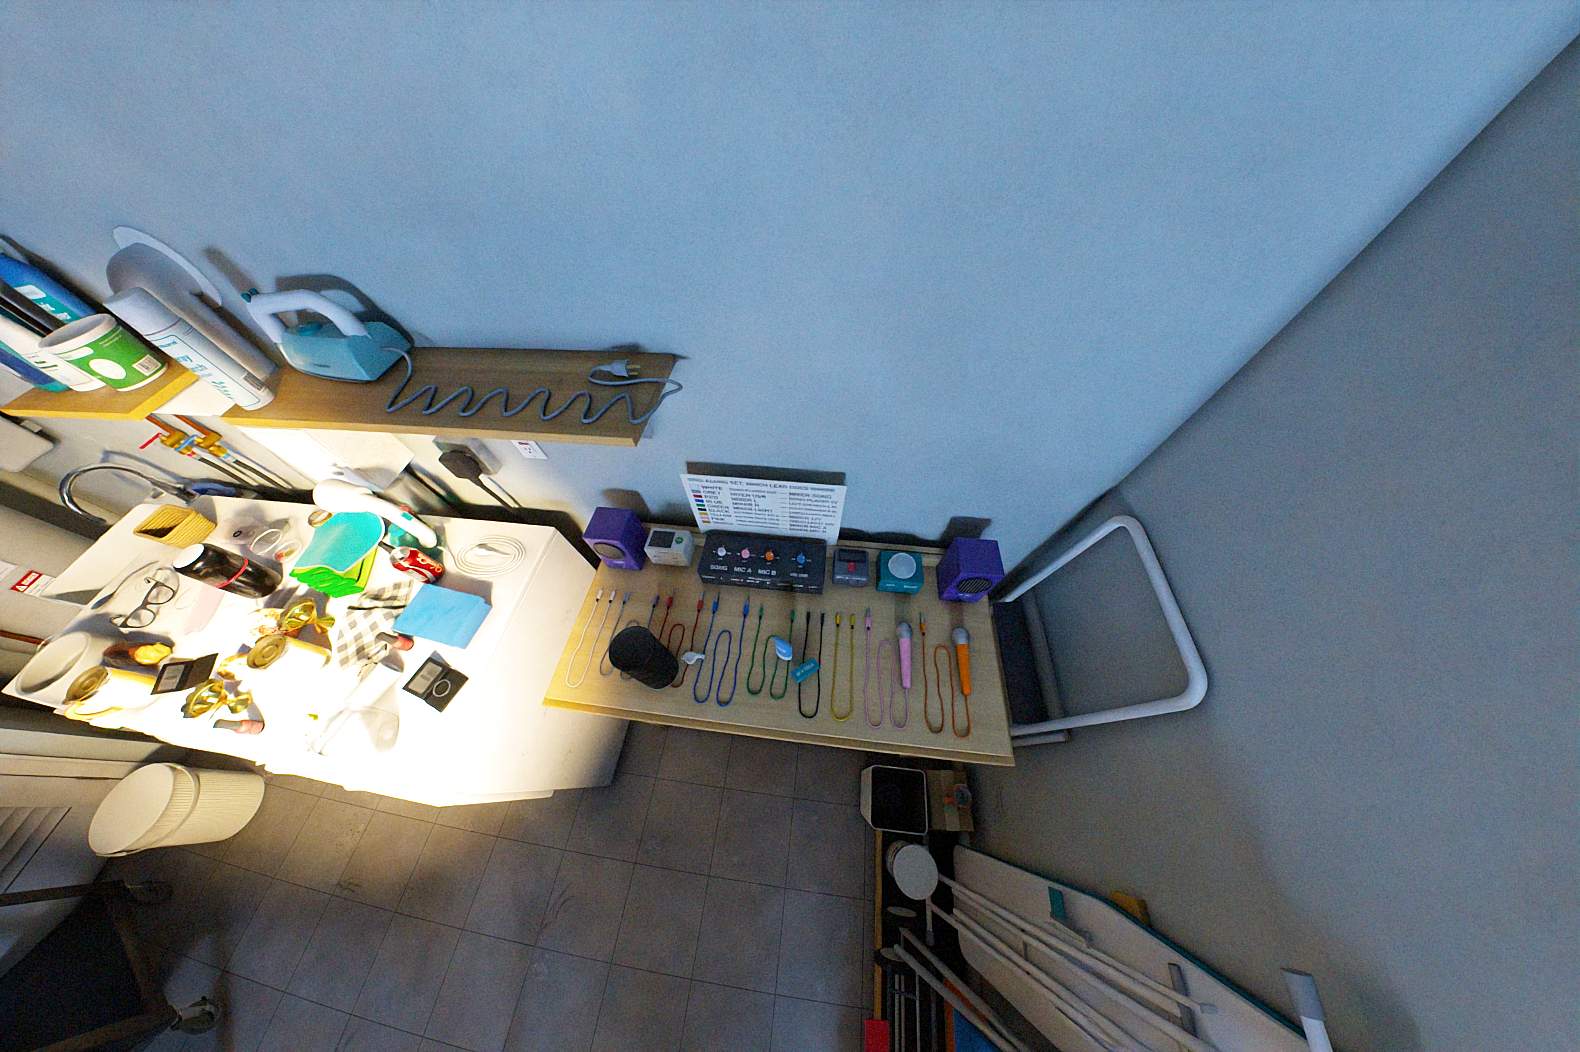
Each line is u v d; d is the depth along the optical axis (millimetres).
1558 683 286
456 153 478
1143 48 344
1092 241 486
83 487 1561
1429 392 381
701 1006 1219
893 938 1302
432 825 1498
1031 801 1048
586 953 1293
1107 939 686
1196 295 519
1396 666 393
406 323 704
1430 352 381
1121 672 790
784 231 522
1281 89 349
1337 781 431
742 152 455
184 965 1238
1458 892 324
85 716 749
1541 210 305
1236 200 427
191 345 559
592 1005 1220
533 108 435
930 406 739
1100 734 829
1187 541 670
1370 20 302
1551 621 293
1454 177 361
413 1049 1151
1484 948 302
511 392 653
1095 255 498
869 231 510
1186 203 438
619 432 591
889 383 707
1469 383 352
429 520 1111
